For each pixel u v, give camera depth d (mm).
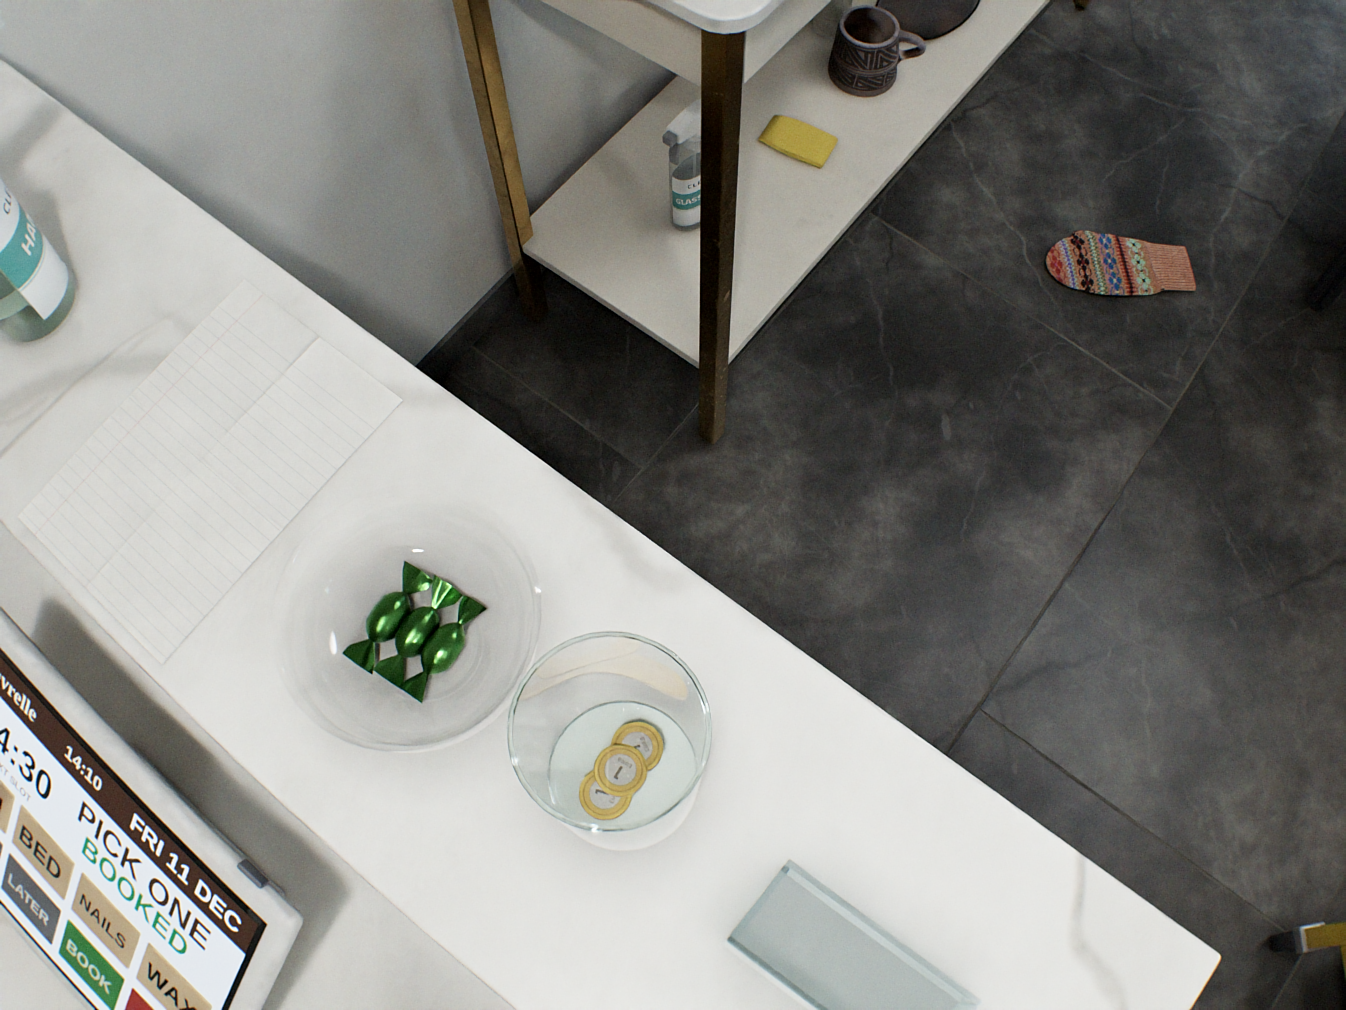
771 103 1779
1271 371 1839
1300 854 1545
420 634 534
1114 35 2124
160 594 561
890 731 531
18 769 619
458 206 1617
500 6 1407
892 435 1804
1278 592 1695
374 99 1324
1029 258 1924
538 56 1546
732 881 507
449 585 544
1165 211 1962
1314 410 1811
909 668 1667
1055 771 1605
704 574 1726
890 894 503
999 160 2003
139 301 627
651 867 510
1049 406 1819
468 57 1338
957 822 514
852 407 1823
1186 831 1566
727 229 1302
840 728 532
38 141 677
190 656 549
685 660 545
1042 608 1695
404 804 522
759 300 1642
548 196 1808
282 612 557
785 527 1751
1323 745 1603
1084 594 1702
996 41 1829
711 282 1396
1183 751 1609
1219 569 1711
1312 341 1861
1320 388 1827
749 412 1823
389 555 567
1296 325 1873
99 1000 628
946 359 1853
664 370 1853
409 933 689
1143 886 1539
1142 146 2017
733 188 1244
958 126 2033
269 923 552
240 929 561
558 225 1697
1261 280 1907
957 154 2009
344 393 600
